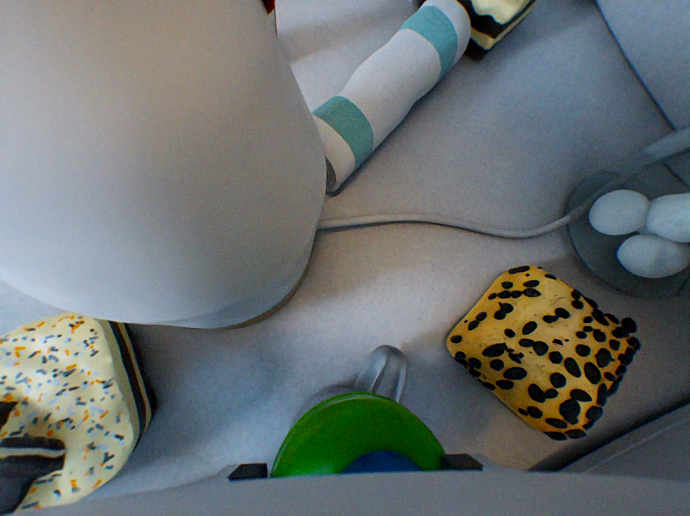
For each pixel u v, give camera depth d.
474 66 0.255
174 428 0.167
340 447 0.106
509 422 0.195
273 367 0.181
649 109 0.269
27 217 0.054
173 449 0.164
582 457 0.197
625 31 0.272
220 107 0.055
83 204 0.053
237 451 0.168
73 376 0.129
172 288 0.078
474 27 0.237
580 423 0.164
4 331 0.166
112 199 0.054
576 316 0.164
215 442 0.168
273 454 0.171
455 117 0.242
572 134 0.254
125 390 0.134
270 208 0.078
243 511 0.053
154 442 0.164
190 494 0.062
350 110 0.181
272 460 0.170
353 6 0.250
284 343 0.185
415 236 0.214
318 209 0.104
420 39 0.202
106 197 0.053
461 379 0.196
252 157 0.066
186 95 0.051
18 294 0.171
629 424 0.206
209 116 0.054
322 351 0.187
